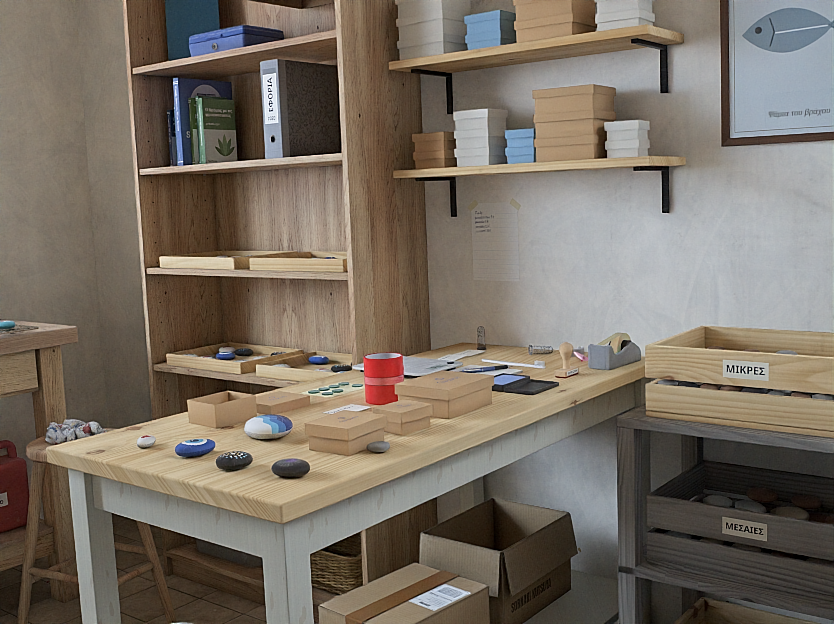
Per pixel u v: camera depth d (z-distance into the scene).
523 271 2.545
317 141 2.753
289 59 2.795
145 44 2.991
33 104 3.508
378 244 2.561
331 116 2.794
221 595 2.983
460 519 2.394
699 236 2.237
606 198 2.372
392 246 2.608
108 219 3.657
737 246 2.185
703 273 2.242
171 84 3.077
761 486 2.166
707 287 2.240
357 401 1.973
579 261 2.439
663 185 2.266
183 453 1.576
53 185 3.588
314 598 2.724
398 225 2.624
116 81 3.527
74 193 3.659
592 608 2.283
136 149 2.983
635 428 1.976
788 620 2.162
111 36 3.514
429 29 2.439
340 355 2.927
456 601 2.005
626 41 2.149
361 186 2.498
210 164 2.784
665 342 2.032
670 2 2.212
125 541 3.496
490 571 2.144
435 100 2.654
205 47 2.845
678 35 2.173
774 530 1.856
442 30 2.412
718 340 2.188
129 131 3.513
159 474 1.498
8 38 3.419
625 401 2.260
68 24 3.605
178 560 3.136
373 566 2.602
